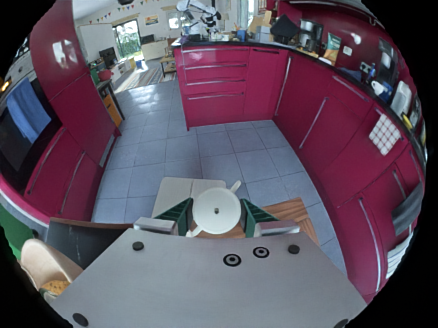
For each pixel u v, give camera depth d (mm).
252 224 94
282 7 903
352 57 634
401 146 226
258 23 902
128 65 3792
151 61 4806
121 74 3463
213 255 55
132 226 203
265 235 73
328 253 640
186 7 640
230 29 3392
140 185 1109
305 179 1069
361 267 345
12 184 210
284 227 74
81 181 816
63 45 472
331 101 665
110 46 3014
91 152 985
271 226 77
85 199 822
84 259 148
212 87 1172
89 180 914
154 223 82
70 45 549
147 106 2006
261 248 56
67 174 679
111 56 2929
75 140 796
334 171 730
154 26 4137
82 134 876
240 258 51
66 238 166
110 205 979
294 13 939
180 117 1727
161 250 56
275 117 1530
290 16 983
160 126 1628
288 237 62
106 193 1053
